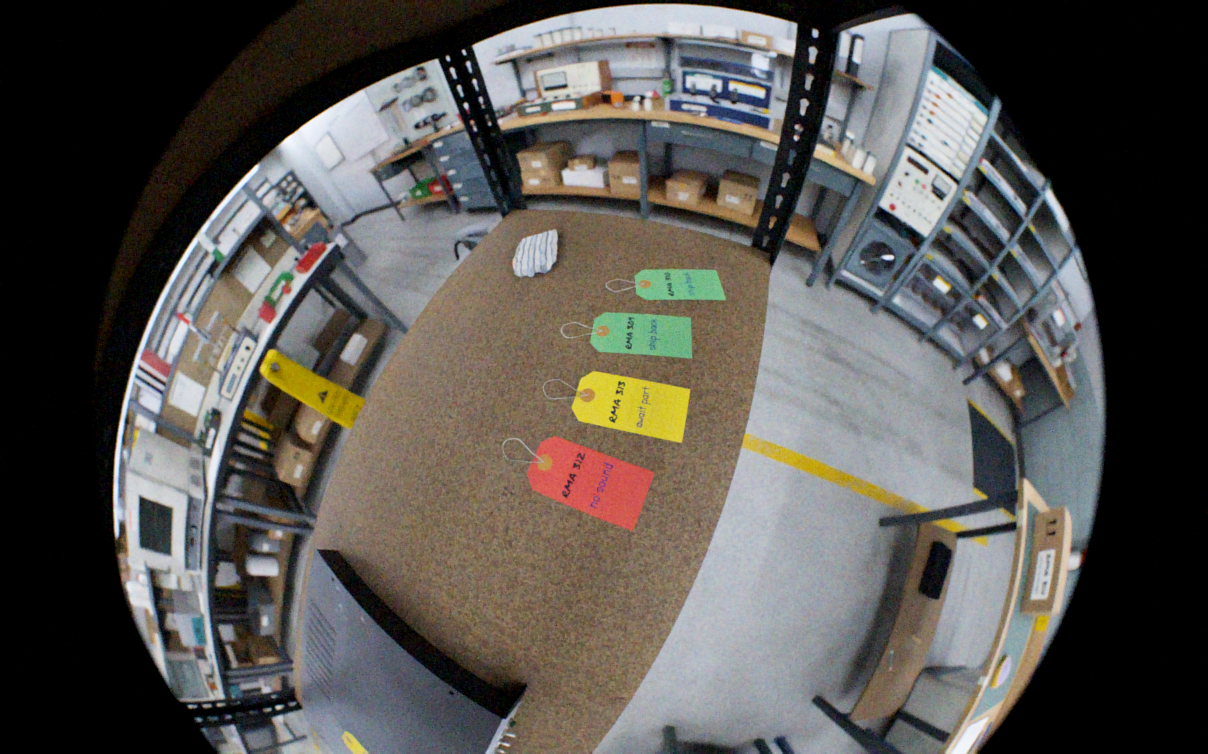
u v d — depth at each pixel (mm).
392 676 170
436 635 226
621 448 284
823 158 696
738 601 933
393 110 1382
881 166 599
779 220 308
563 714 184
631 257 383
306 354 1475
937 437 959
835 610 811
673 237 393
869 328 1295
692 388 297
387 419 336
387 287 2029
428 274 1957
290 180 1981
